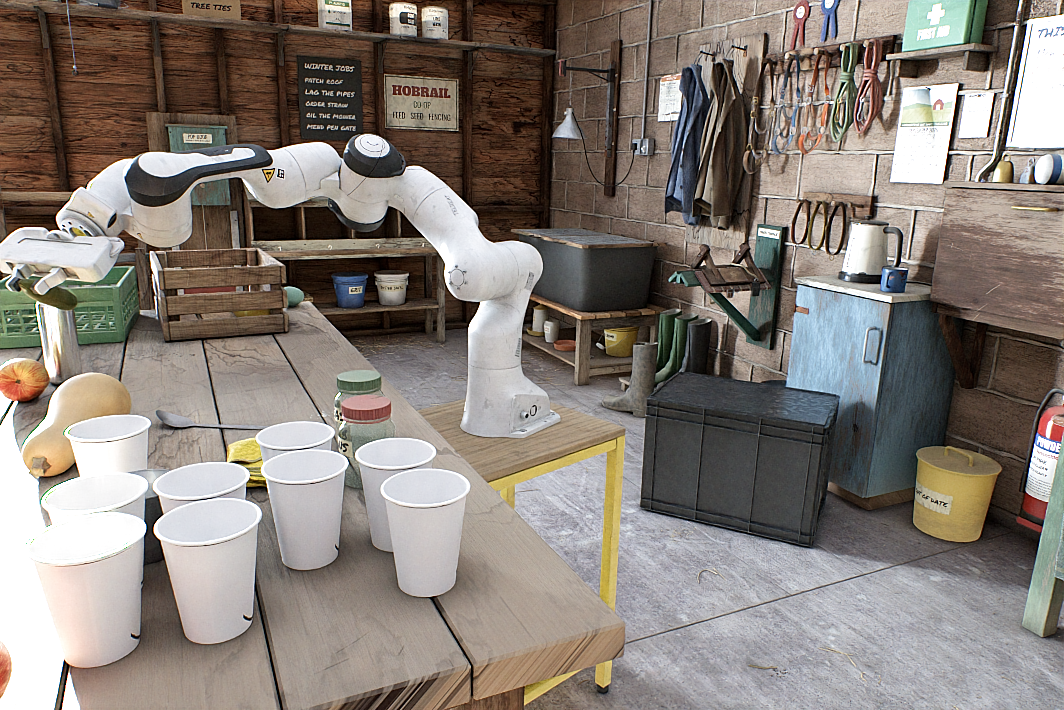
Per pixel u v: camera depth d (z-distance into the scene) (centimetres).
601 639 72.5
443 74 514.0
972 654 196.7
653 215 444.5
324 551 81.5
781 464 247.7
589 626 72.7
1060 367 246.0
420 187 153.9
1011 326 235.4
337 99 487.9
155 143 442.1
